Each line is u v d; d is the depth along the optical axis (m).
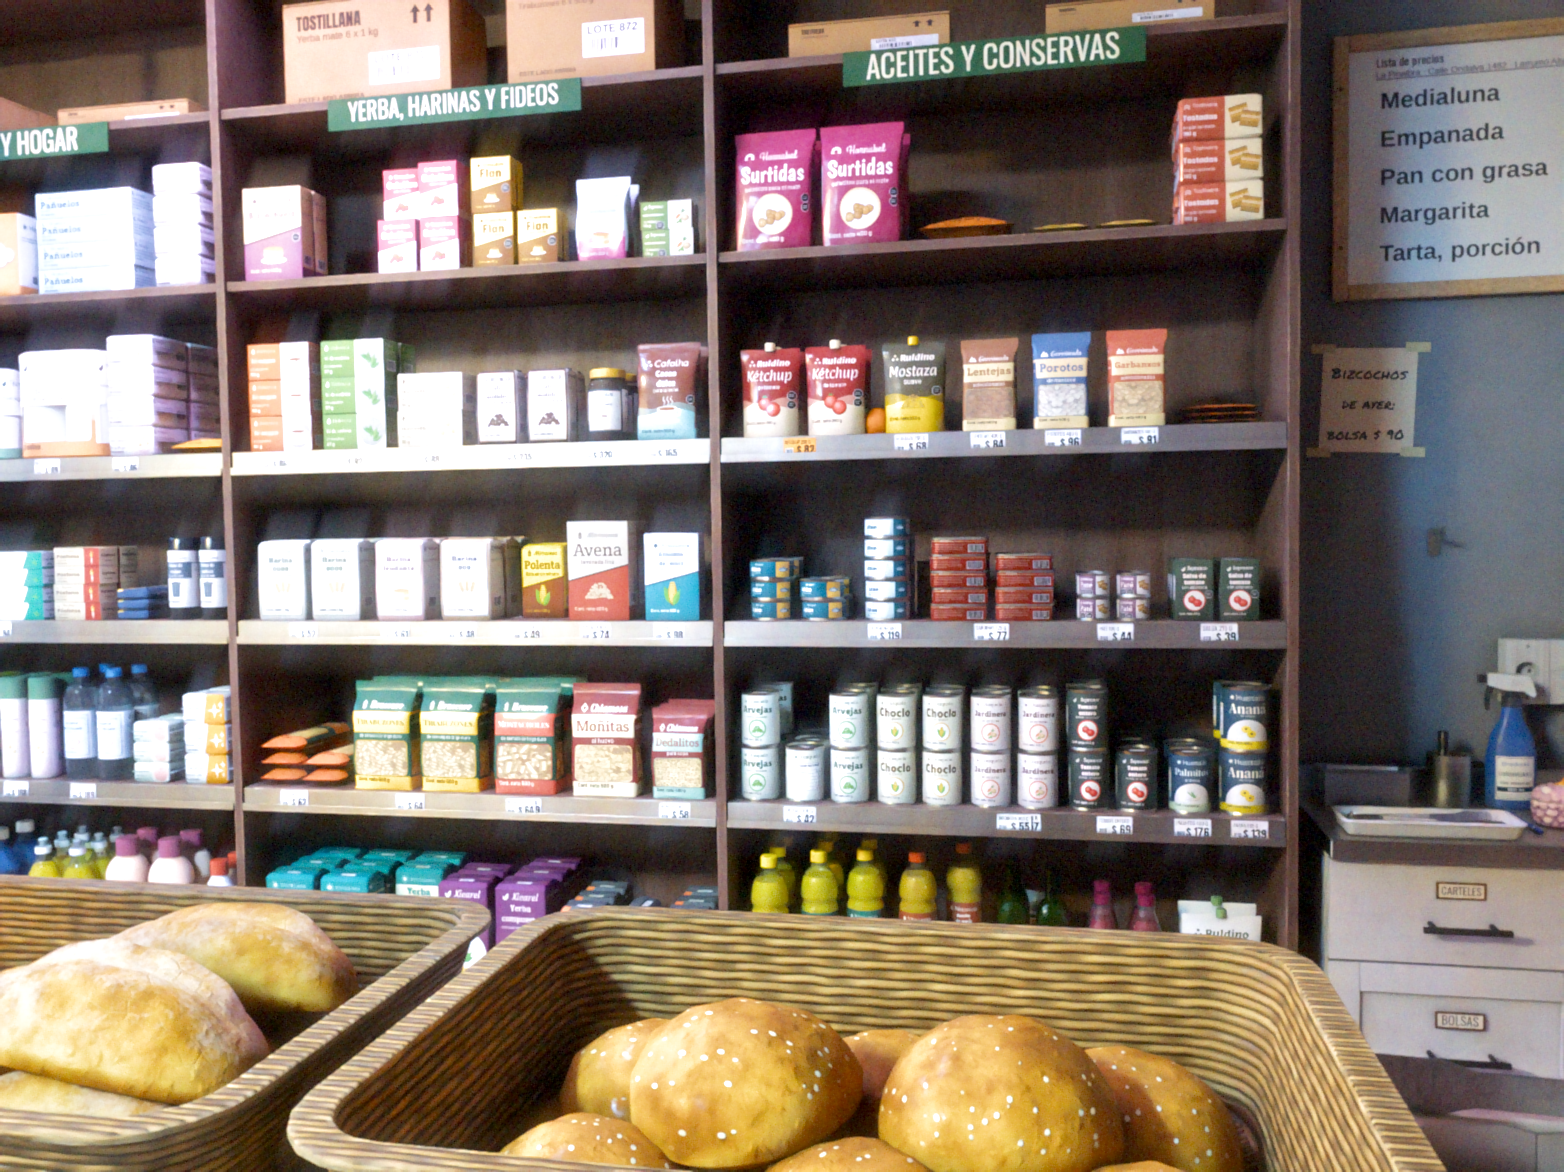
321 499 2.882
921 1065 0.534
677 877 2.781
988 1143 0.499
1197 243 2.243
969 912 2.481
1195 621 2.205
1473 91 2.386
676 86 2.387
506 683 2.518
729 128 2.437
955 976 0.677
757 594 2.379
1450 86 2.393
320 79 2.570
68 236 2.636
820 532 2.679
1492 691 2.364
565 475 2.789
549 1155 0.512
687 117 2.571
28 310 2.732
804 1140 0.523
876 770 2.522
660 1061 0.550
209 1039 0.565
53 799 2.680
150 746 2.656
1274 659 2.285
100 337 3.012
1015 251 2.286
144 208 2.643
